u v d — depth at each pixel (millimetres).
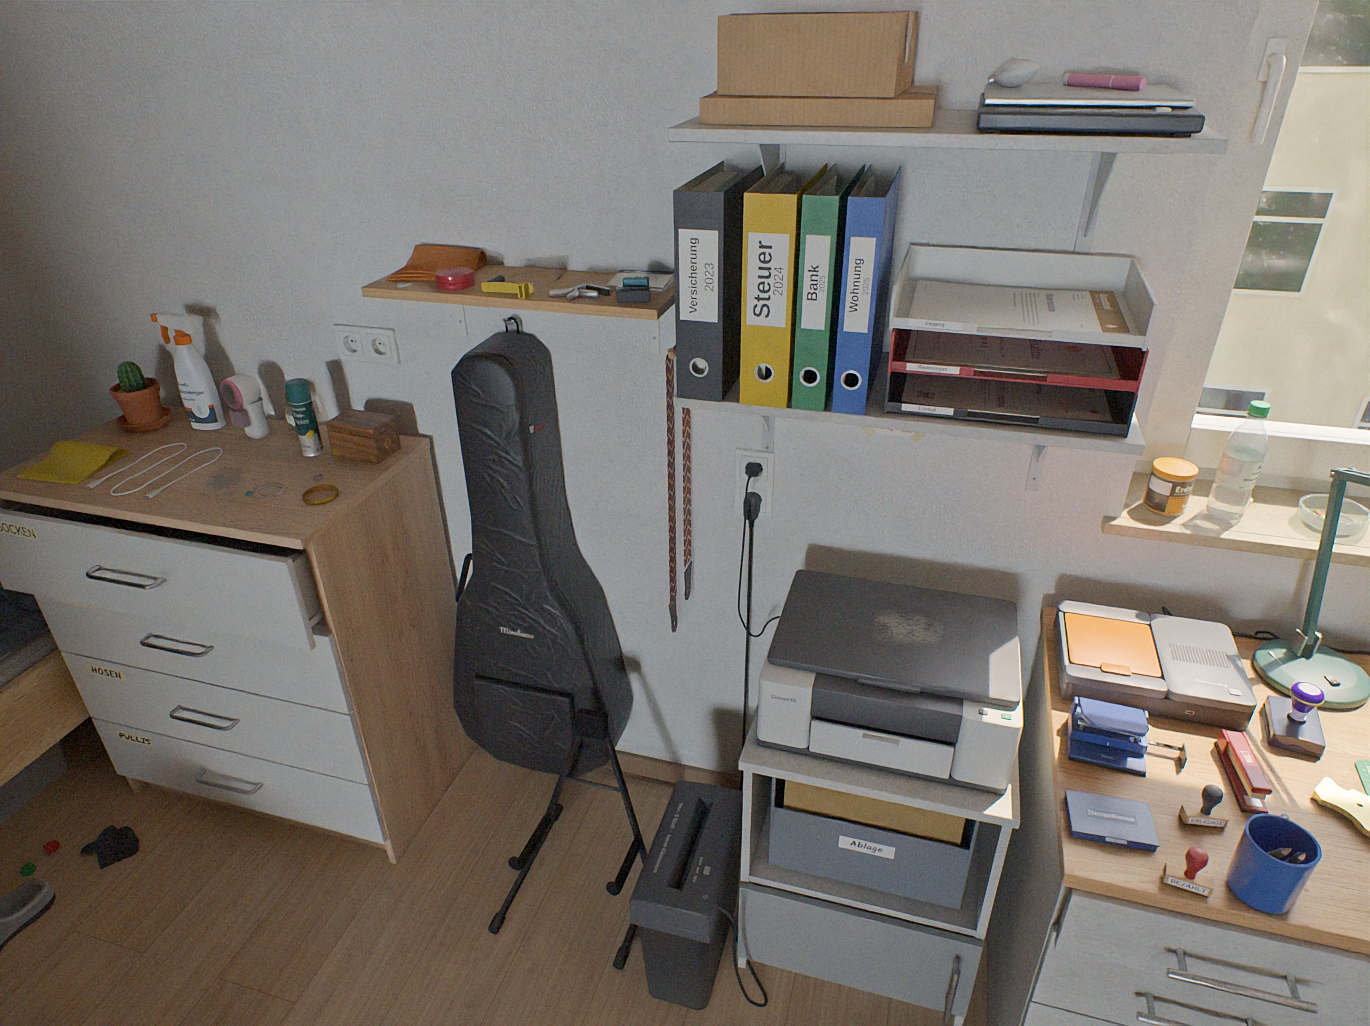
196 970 1864
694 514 1887
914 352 1353
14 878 2069
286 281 1902
